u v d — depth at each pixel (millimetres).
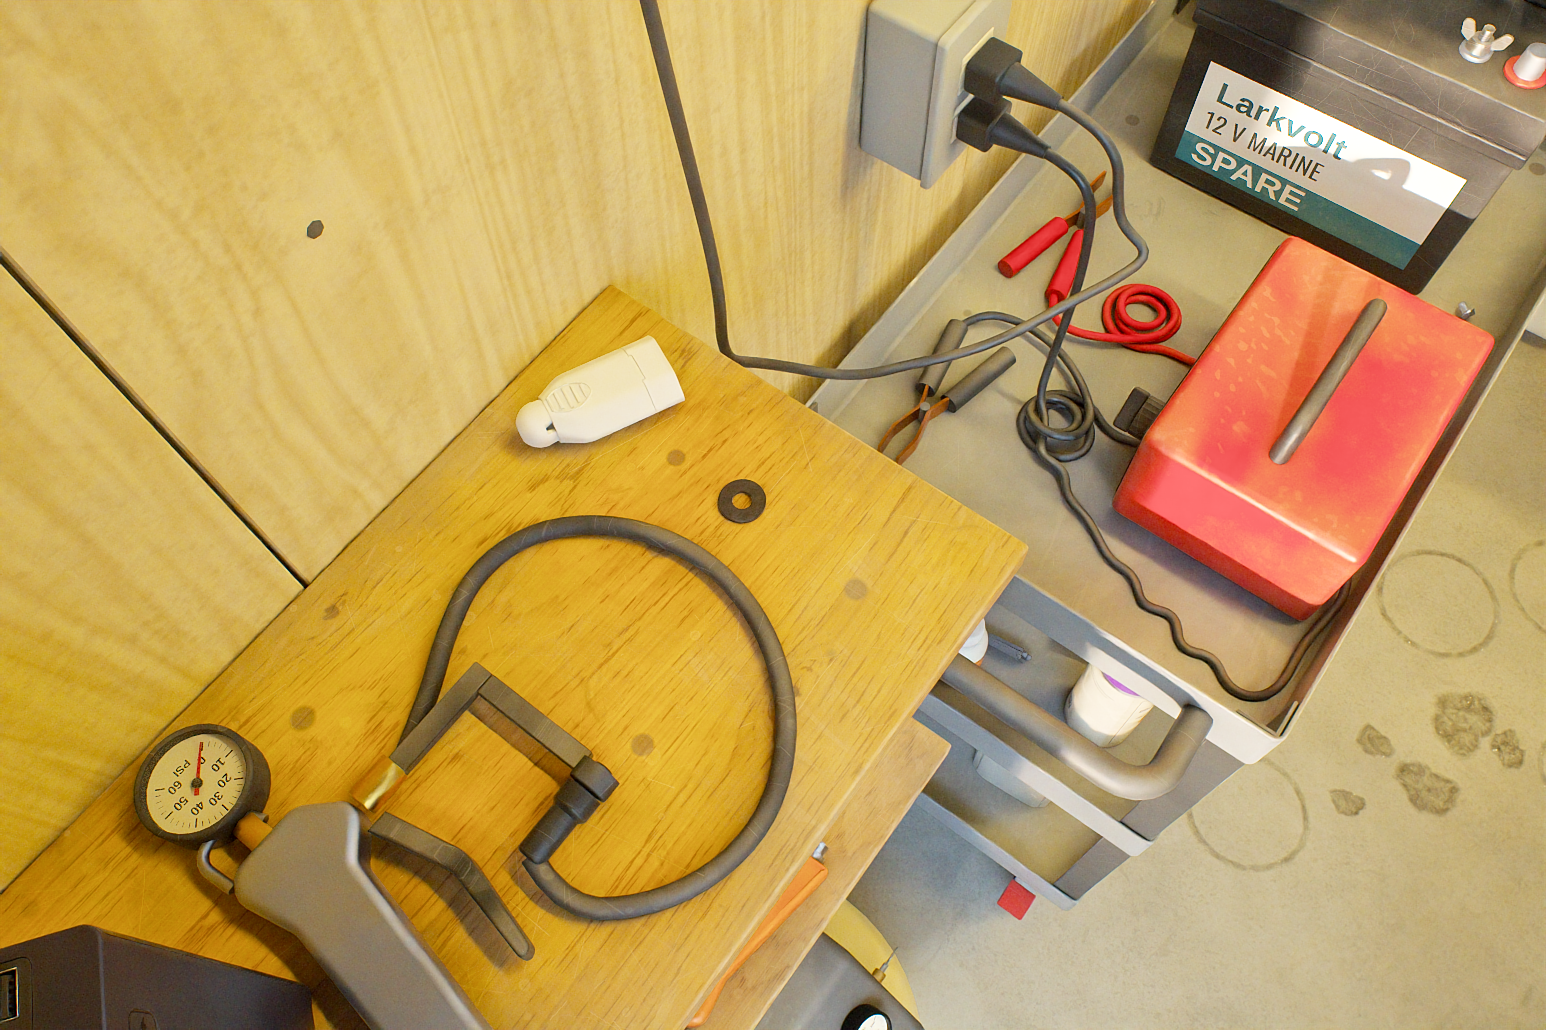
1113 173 698
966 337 985
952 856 1554
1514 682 1640
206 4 346
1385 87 865
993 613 1219
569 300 594
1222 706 782
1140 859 1547
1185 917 1514
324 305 454
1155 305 985
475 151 476
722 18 569
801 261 807
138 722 499
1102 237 1028
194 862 486
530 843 469
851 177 799
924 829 1571
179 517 452
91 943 323
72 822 499
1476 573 1714
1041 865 1418
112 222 360
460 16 430
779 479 559
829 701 510
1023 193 1051
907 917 1522
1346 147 925
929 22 668
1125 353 974
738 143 648
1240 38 909
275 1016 422
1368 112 892
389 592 538
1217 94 962
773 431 570
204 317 409
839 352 974
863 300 953
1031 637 1207
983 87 696
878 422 950
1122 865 1544
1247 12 889
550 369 589
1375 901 1517
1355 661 1659
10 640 417
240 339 428
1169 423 811
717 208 668
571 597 534
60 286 357
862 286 933
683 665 519
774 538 545
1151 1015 1464
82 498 409
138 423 411
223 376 431
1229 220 1033
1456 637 1671
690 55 564
